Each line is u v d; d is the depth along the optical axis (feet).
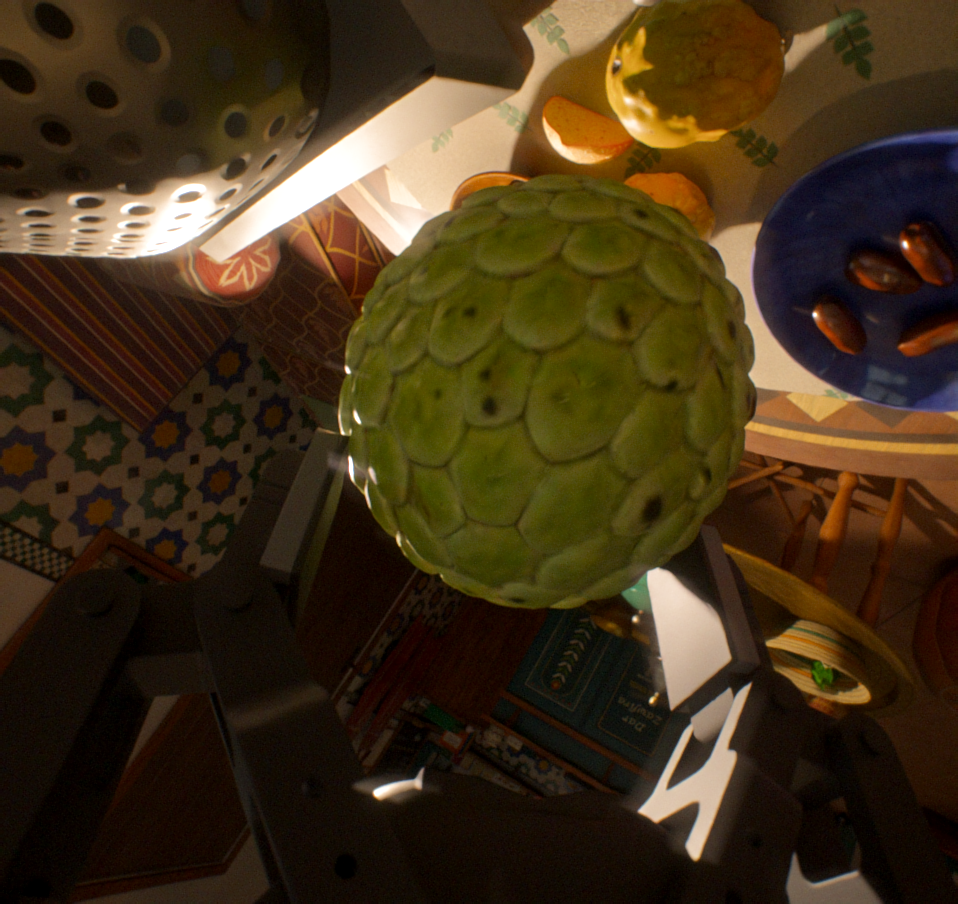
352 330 0.390
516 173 1.107
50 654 0.208
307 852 0.174
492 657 10.964
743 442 0.331
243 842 7.694
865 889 0.247
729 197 0.993
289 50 0.265
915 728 7.324
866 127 0.764
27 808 0.170
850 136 0.787
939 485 3.580
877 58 0.688
